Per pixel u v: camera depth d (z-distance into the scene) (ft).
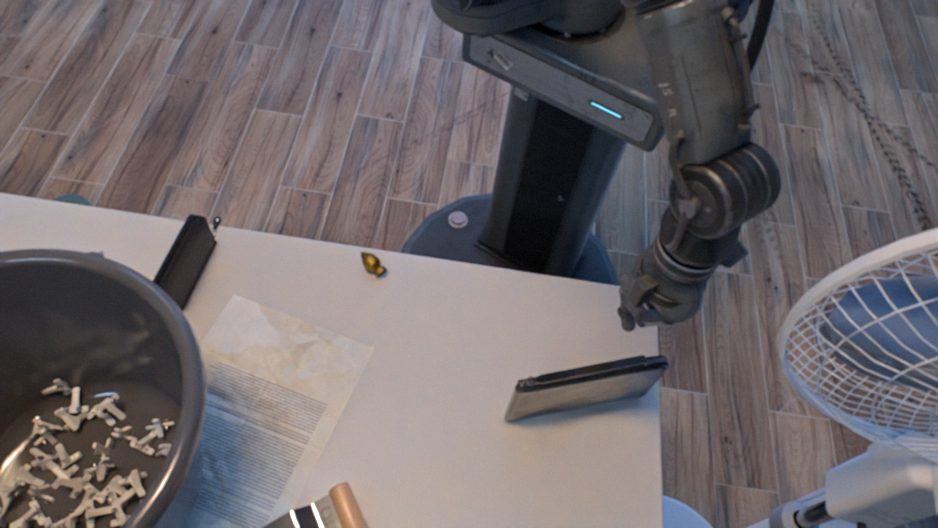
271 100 6.902
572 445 2.821
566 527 2.647
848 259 6.527
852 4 8.689
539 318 3.123
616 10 2.677
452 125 6.959
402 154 6.693
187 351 2.042
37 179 6.132
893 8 8.721
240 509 2.569
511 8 2.429
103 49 7.047
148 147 6.439
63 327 2.423
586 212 4.325
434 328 3.045
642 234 6.453
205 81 6.951
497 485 2.706
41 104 6.588
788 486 5.297
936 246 1.639
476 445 2.783
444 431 2.801
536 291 3.197
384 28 7.634
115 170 6.264
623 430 2.877
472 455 2.759
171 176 6.289
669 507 5.040
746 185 1.688
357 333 2.996
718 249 1.850
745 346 5.916
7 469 2.555
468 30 2.447
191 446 1.915
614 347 3.081
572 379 2.549
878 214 6.864
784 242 6.563
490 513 2.647
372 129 6.827
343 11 7.717
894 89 7.897
